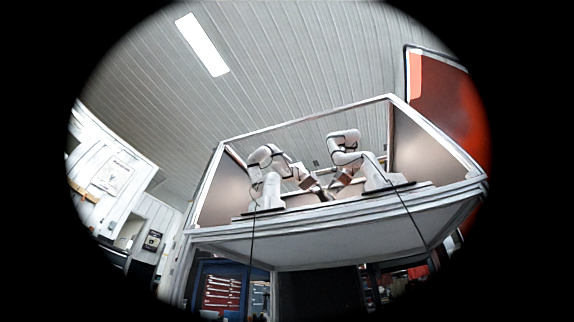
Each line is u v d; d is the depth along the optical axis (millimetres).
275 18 2716
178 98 3795
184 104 3918
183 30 2485
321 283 1280
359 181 1623
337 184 1684
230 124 4373
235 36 2925
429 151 811
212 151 5074
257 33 2898
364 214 547
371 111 4120
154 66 3244
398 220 638
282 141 4808
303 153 5170
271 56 3207
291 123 1132
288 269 1221
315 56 3210
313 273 1361
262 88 3691
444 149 683
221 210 1033
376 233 740
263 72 3440
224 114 4159
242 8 2577
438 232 813
